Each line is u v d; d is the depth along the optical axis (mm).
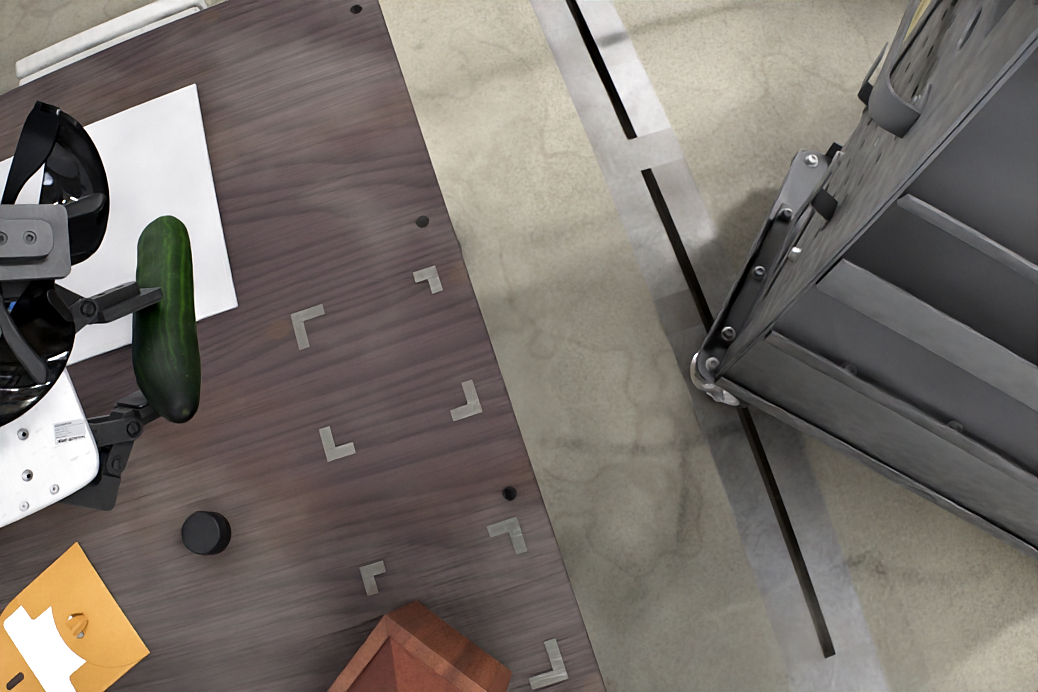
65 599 525
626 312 1215
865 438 935
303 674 506
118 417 416
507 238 1257
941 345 597
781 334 829
